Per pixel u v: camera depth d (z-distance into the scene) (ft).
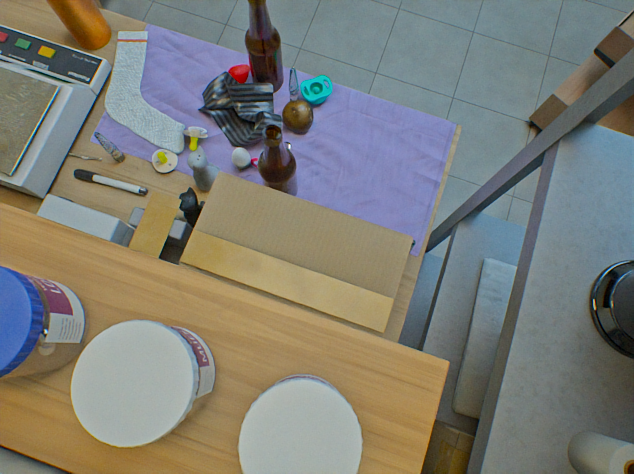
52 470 1.030
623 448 1.128
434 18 6.316
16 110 2.453
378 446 1.046
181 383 0.830
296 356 1.088
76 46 2.894
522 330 1.377
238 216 2.119
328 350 1.093
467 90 6.065
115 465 1.022
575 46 6.271
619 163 1.514
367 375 1.082
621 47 4.347
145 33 2.906
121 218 2.638
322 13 6.286
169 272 1.127
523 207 5.700
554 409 1.326
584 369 1.355
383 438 1.050
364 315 2.014
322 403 0.828
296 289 2.033
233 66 2.761
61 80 2.589
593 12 6.410
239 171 2.717
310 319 1.109
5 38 2.733
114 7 6.221
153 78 2.852
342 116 2.825
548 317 1.388
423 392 1.076
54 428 1.036
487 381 2.314
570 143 1.527
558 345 1.369
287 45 6.153
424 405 1.069
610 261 1.435
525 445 1.300
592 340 1.375
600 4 6.445
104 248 1.136
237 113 2.671
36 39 2.748
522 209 5.693
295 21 6.244
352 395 1.070
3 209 1.153
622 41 4.298
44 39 2.753
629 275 1.335
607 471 1.124
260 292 2.039
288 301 2.033
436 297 2.467
